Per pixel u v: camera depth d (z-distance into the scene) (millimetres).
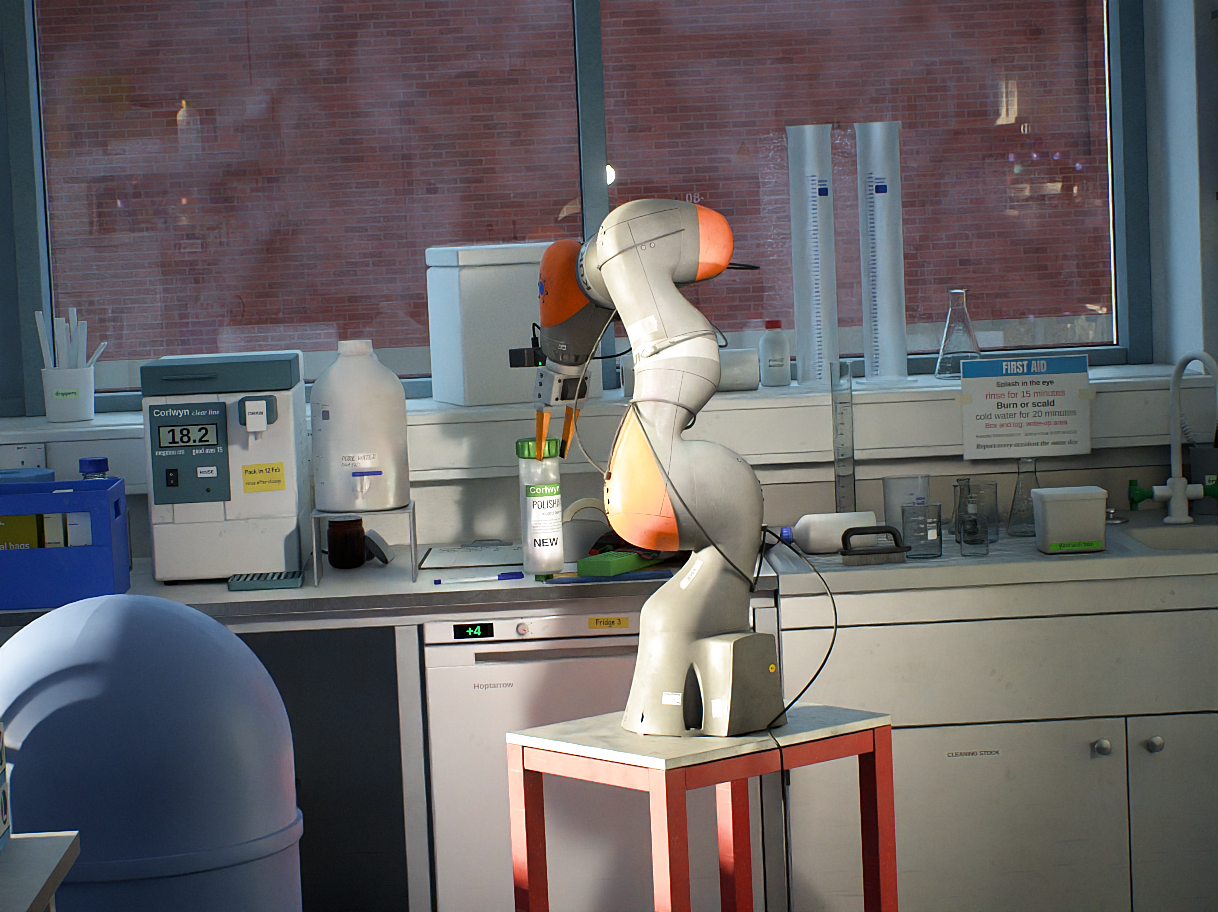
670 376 4836
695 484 4769
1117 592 5442
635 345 4895
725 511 4782
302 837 6159
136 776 4000
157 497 5610
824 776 5453
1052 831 5475
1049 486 6137
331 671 6132
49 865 3279
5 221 6468
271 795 4131
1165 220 6445
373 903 6175
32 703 4036
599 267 4929
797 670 5435
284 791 4167
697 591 4796
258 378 5603
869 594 5428
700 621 4786
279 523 5625
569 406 5421
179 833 4023
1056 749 5463
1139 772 5471
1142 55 6435
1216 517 5955
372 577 5631
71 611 4153
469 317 6115
